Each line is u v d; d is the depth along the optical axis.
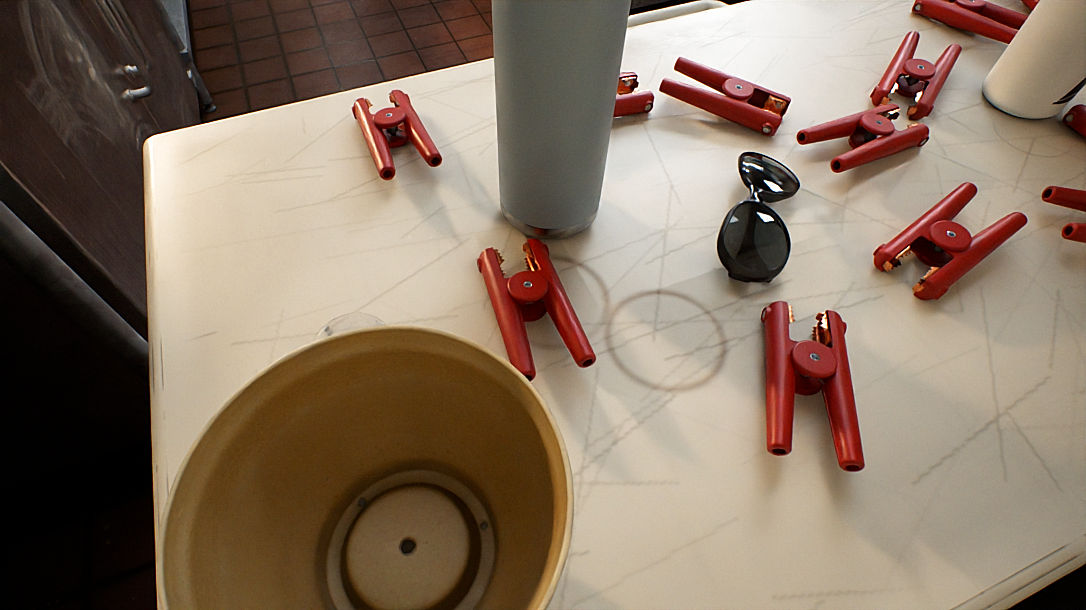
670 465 0.341
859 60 0.588
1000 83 0.526
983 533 0.318
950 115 0.536
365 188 0.478
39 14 0.849
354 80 2.045
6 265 0.727
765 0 0.659
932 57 0.592
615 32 0.313
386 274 0.425
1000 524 0.321
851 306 0.408
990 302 0.410
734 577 0.305
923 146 0.510
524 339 0.365
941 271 0.401
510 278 0.391
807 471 0.339
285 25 2.262
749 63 0.585
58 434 1.011
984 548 0.314
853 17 0.637
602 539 0.317
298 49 2.162
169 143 0.512
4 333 0.805
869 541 0.316
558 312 0.377
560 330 0.373
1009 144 0.512
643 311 0.406
